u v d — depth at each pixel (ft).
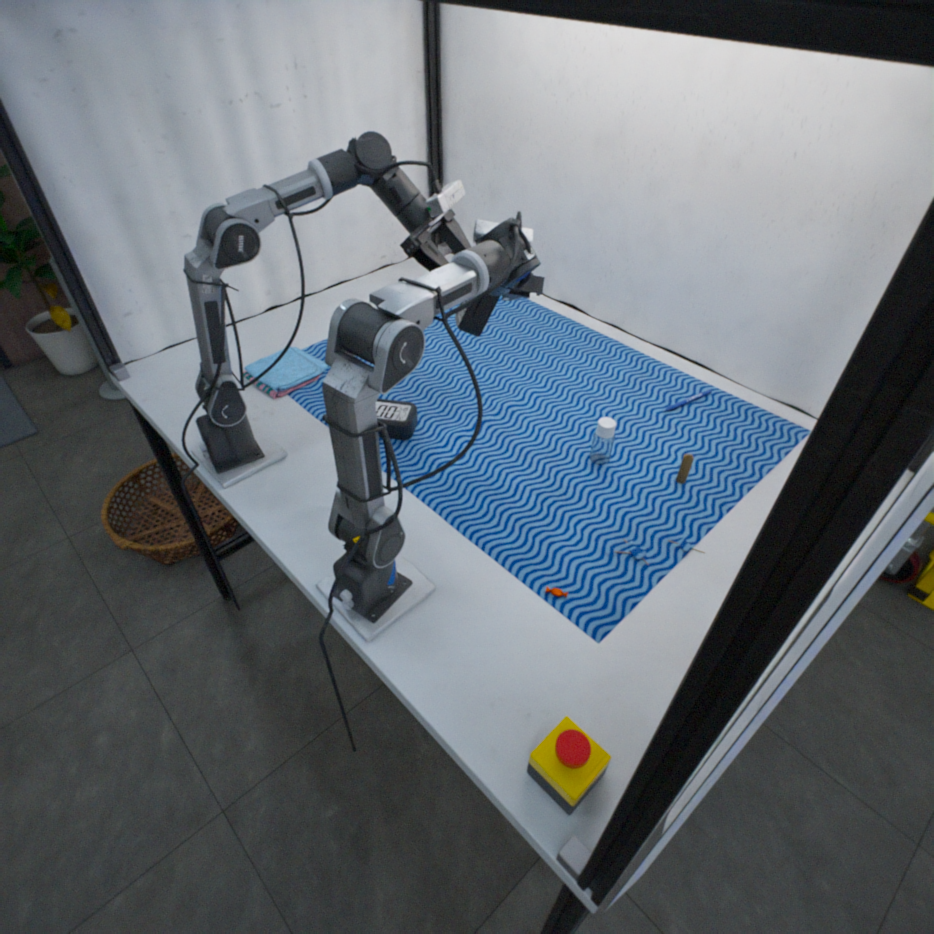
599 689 2.628
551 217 4.907
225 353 3.209
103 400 8.881
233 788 4.975
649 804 1.415
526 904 4.407
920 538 6.163
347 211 5.143
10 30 3.191
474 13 4.519
